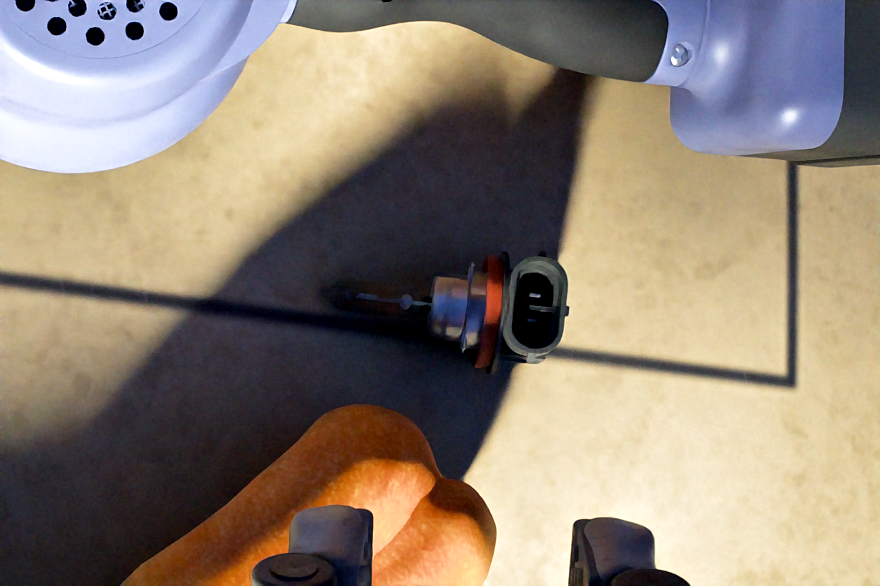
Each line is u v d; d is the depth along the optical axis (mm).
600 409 422
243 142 396
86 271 375
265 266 393
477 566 353
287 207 398
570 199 430
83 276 374
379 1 341
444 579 345
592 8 357
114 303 376
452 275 394
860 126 363
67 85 296
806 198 461
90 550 363
